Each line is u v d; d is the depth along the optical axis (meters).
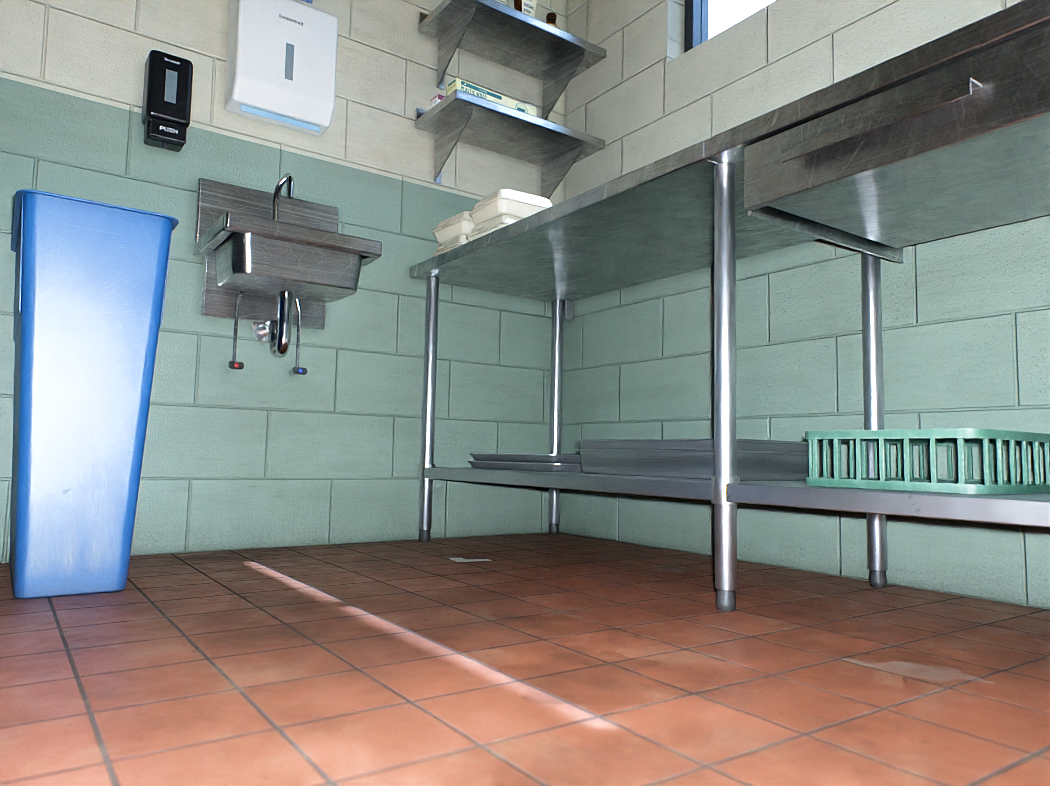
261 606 1.358
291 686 0.901
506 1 2.598
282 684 0.908
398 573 1.756
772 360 2.061
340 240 1.966
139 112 2.045
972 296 1.648
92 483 1.448
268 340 2.198
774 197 1.317
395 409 2.432
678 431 2.328
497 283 2.538
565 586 1.625
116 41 2.024
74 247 1.437
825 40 1.996
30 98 1.902
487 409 2.639
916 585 1.705
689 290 2.330
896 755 0.730
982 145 1.108
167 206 2.070
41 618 1.238
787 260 2.044
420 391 2.489
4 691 0.869
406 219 2.498
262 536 2.164
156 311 1.520
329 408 2.303
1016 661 1.092
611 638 1.168
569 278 2.446
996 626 1.325
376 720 0.792
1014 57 1.016
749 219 1.812
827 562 1.887
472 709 0.831
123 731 0.751
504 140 2.616
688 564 2.005
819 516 1.913
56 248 1.420
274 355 2.054
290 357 2.243
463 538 2.513
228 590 1.507
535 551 2.209
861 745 0.753
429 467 2.393
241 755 0.696
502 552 2.171
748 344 2.131
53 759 0.683
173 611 1.305
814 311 1.965
